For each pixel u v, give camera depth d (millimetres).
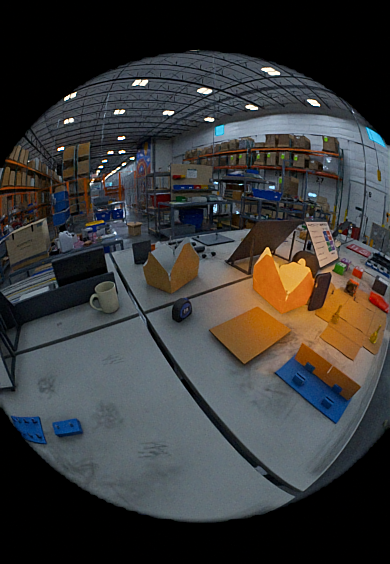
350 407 312
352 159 7006
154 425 330
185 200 3932
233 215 4918
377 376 363
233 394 408
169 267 967
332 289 842
